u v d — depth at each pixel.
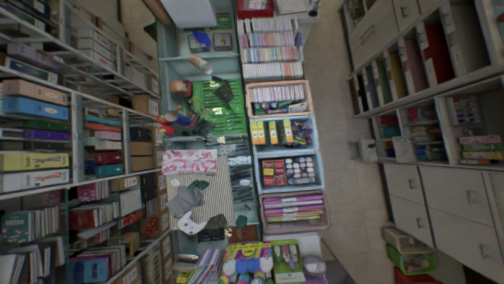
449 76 0.840
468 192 0.833
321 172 0.642
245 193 0.607
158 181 1.305
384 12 1.113
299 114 0.662
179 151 0.601
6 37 0.671
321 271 0.545
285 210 0.626
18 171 0.620
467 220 0.873
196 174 0.611
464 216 0.884
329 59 1.599
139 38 1.590
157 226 1.215
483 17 0.630
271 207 0.653
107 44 0.989
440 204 0.997
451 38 0.744
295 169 0.665
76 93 0.758
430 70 0.837
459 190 0.892
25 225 0.569
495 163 0.806
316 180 0.683
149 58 1.535
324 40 1.617
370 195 1.483
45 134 0.640
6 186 0.526
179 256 0.563
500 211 0.751
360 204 1.475
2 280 0.498
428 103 1.088
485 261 0.820
